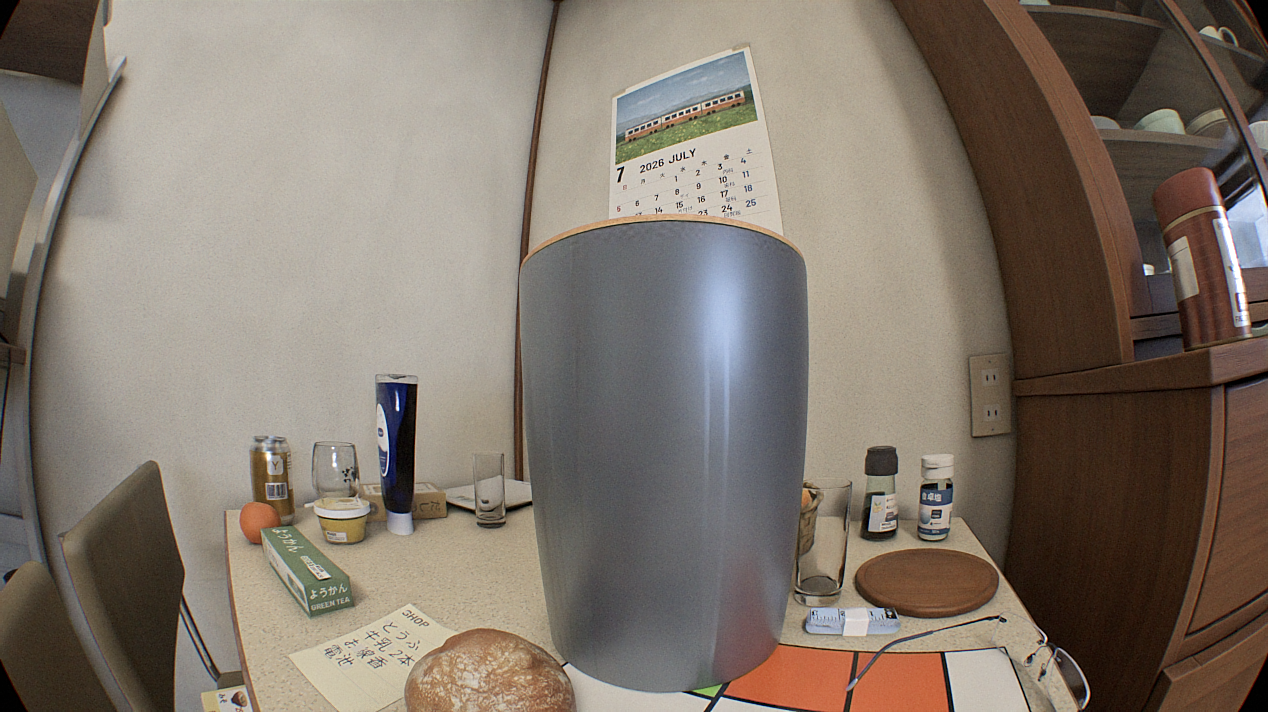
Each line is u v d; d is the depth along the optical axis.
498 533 0.546
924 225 0.552
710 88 0.817
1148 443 0.115
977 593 0.221
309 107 0.550
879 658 0.194
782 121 0.715
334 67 0.581
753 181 0.741
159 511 0.211
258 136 0.464
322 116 0.581
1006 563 0.384
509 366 1.029
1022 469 0.385
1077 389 0.235
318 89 0.559
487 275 0.986
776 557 0.229
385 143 0.724
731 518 0.213
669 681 0.200
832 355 0.632
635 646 0.206
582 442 0.228
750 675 0.210
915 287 0.558
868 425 0.583
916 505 0.516
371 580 0.322
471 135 0.942
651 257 0.223
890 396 0.568
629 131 0.938
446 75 0.856
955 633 0.191
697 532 0.209
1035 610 0.249
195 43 0.275
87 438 0.177
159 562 0.166
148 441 0.290
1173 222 0.087
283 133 0.511
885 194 0.594
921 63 0.540
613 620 0.212
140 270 0.287
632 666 0.205
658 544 0.209
